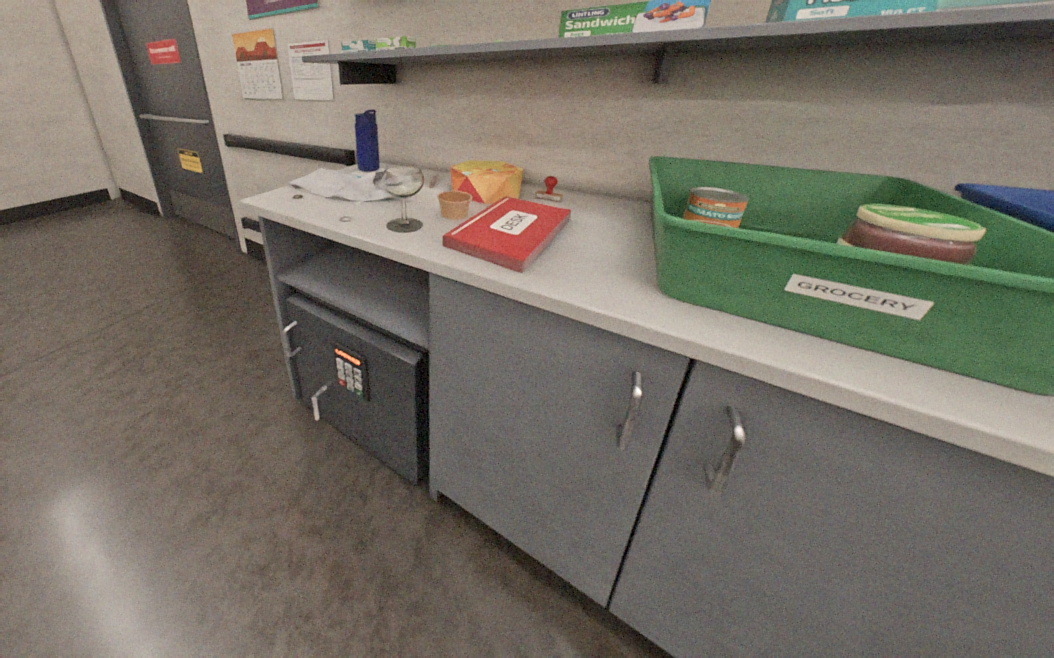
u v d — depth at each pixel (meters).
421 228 0.663
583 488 0.530
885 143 0.583
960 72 0.522
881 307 0.333
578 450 0.514
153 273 1.795
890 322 0.335
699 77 0.687
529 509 0.611
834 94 0.597
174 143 2.208
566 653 0.593
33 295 1.619
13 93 2.380
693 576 0.472
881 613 0.363
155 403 1.065
